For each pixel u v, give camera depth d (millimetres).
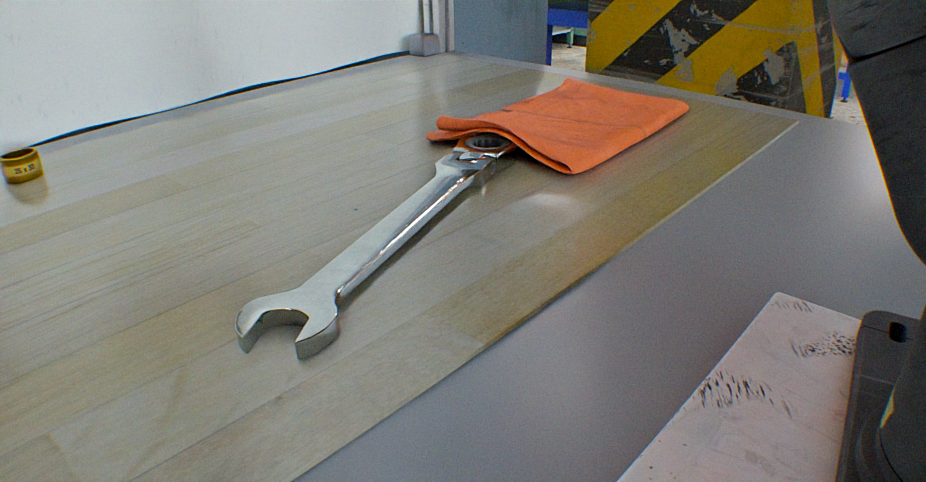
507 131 480
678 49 1124
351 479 212
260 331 280
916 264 336
